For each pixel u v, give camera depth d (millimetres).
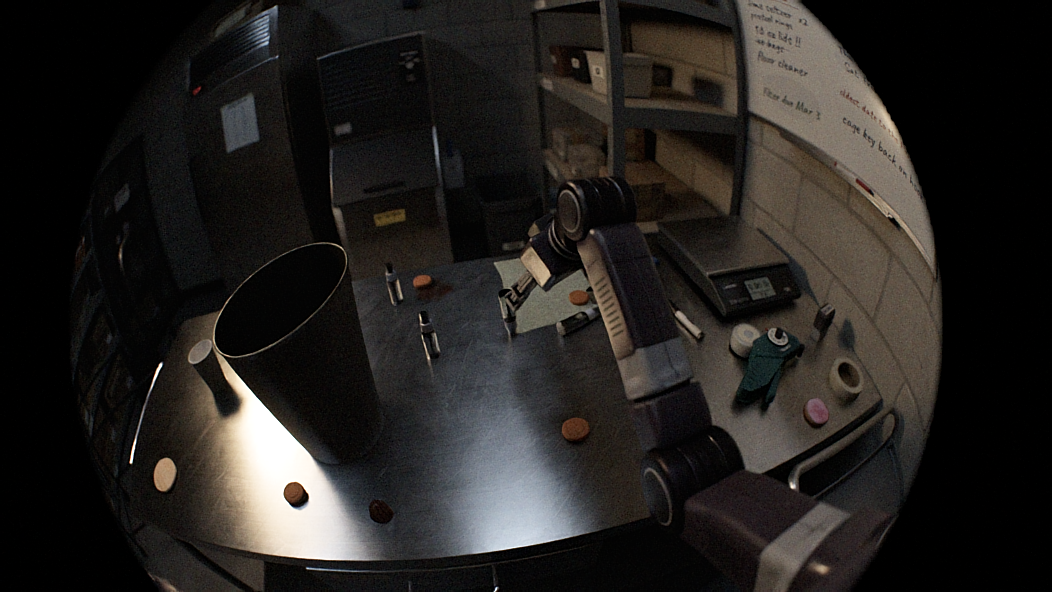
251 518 569
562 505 593
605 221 441
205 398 797
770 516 236
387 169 1964
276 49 1397
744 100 962
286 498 597
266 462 668
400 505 608
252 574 1216
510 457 669
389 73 1771
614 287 422
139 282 2233
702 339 832
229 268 2095
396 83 1815
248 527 553
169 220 2480
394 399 781
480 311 962
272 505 596
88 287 1545
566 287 1005
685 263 989
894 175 419
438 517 591
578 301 942
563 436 692
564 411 732
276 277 637
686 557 1041
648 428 400
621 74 913
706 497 317
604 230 433
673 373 398
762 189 1060
